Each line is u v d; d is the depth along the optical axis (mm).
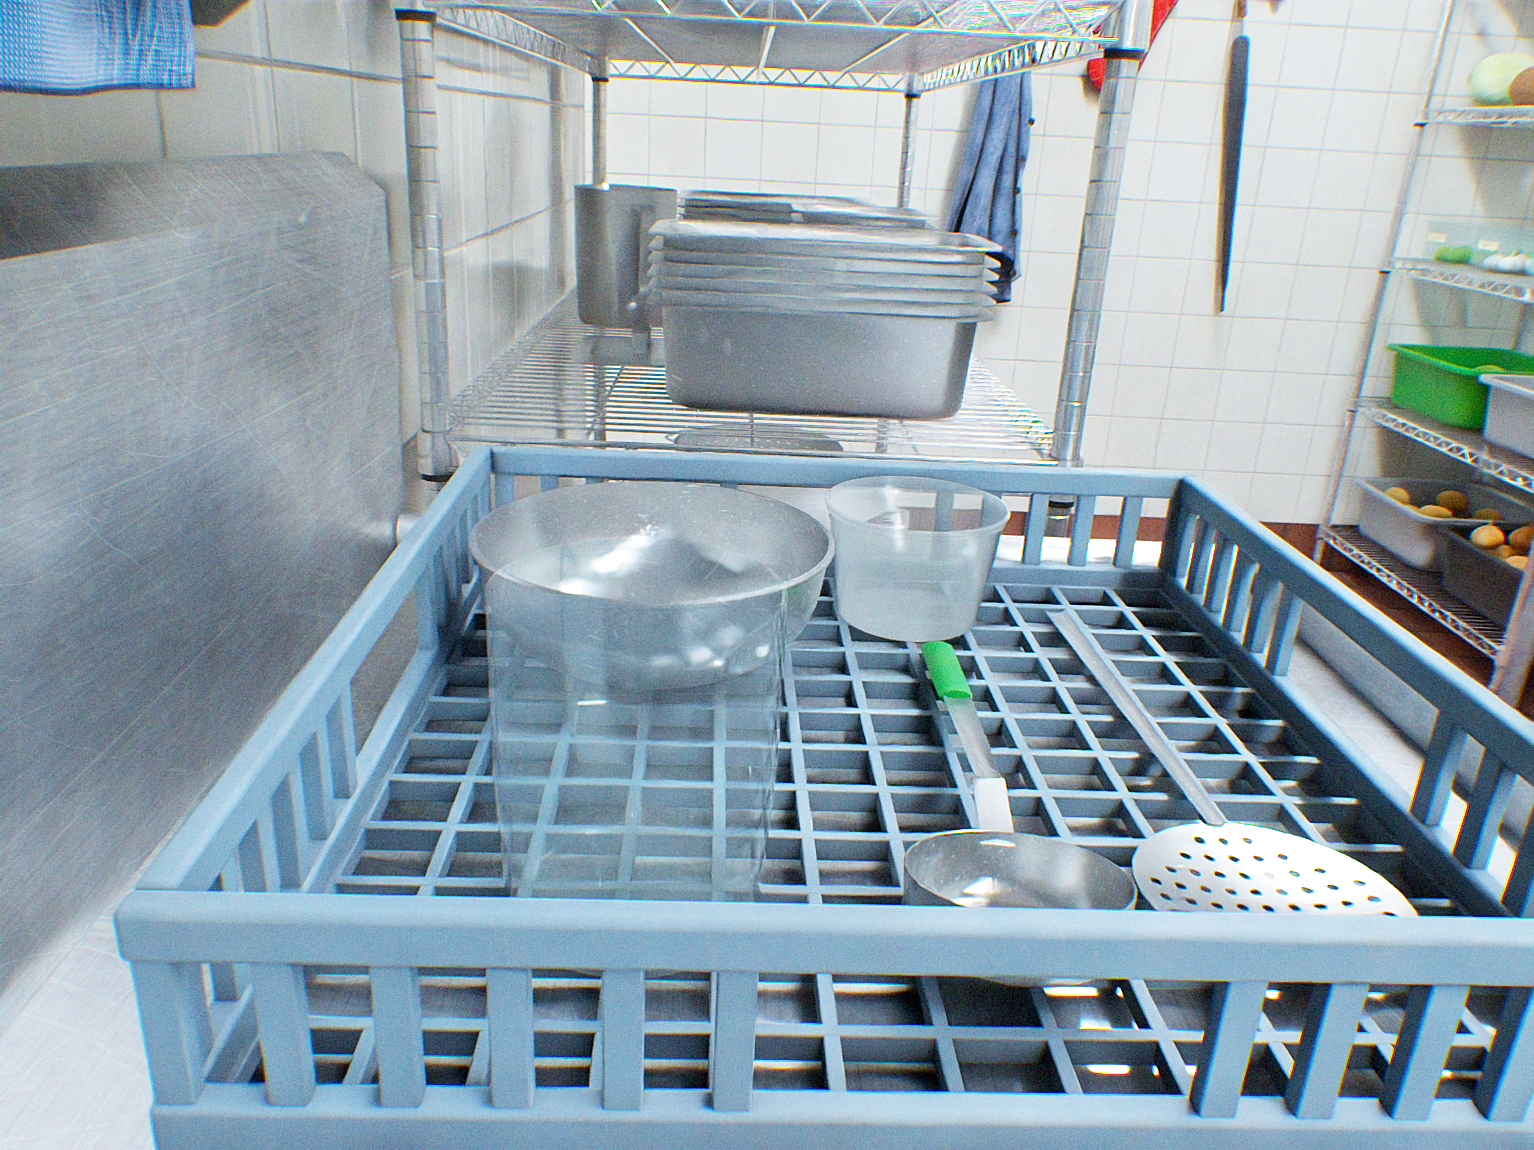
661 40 1515
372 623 508
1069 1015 433
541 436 1756
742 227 1161
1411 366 3101
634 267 1466
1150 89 3052
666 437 2067
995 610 772
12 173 426
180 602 516
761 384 1073
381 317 792
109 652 458
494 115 1333
